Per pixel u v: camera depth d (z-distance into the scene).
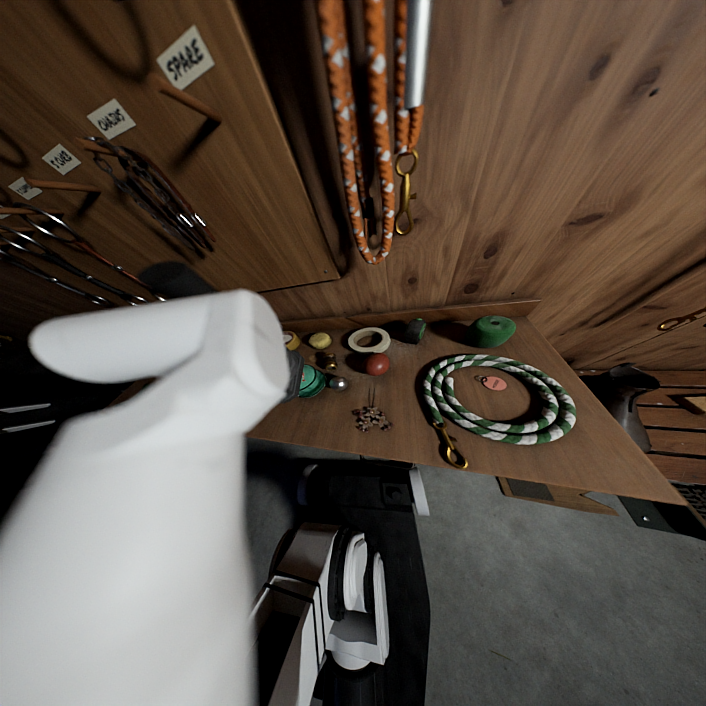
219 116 0.193
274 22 0.153
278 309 0.529
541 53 0.153
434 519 0.754
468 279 0.363
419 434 0.293
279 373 0.115
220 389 0.073
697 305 0.357
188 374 0.075
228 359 0.079
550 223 0.261
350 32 0.154
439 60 0.160
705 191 0.215
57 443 0.063
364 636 0.449
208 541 0.060
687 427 0.480
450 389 0.319
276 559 0.379
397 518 0.677
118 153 0.198
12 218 0.337
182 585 0.051
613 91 0.164
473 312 0.416
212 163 0.231
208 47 0.159
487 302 0.396
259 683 0.228
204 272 0.406
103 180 0.263
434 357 0.392
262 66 0.173
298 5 0.146
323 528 0.420
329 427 0.339
